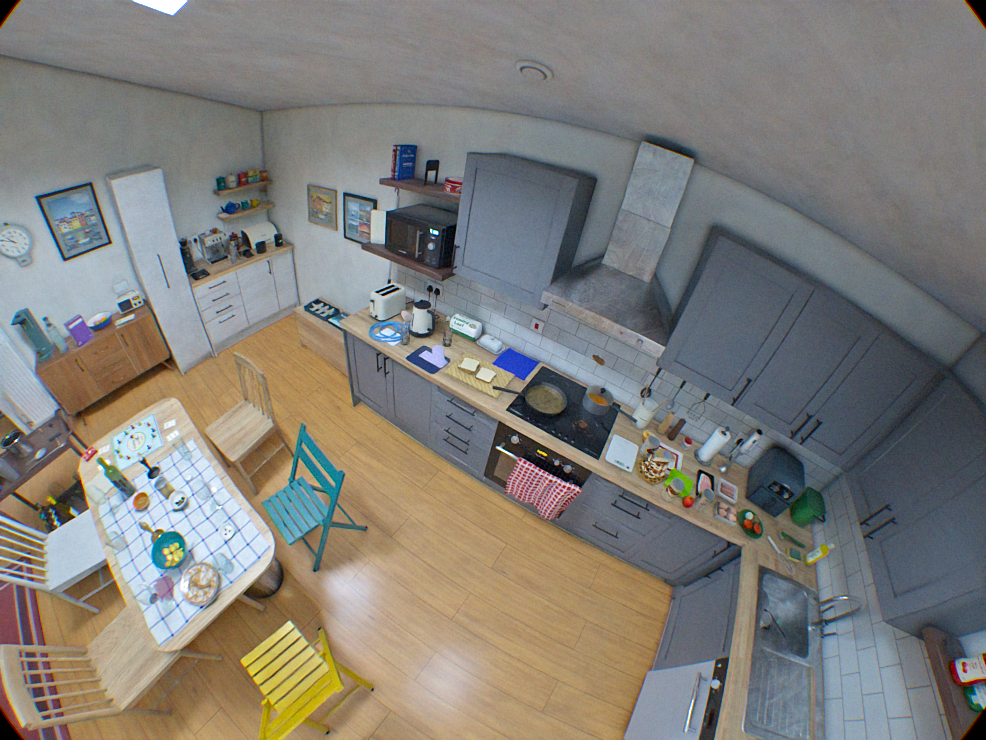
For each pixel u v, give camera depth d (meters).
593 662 1.572
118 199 1.485
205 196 2.486
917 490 0.691
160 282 2.094
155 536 1.011
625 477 1.675
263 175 2.831
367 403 2.743
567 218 1.434
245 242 3.073
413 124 1.874
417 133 1.898
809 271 1.171
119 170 1.627
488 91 1.310
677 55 0.575
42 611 0.845
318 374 3.090
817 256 1.117
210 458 1.436
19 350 1.348
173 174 2.079
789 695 0.767
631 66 0.720
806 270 1.178
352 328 2.257
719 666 0.980
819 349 1.063
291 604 1.546
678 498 1.601
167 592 0.881
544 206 1.466
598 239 1.718
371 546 1.983
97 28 0.597
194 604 0.875
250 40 0.905
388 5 0.668
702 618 1.392
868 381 0.964
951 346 0.822
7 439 0.903
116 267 1.960
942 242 0.520
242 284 2.921
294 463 1.757
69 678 0.705
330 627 1.510
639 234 1.376
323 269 3.163
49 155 1.107
